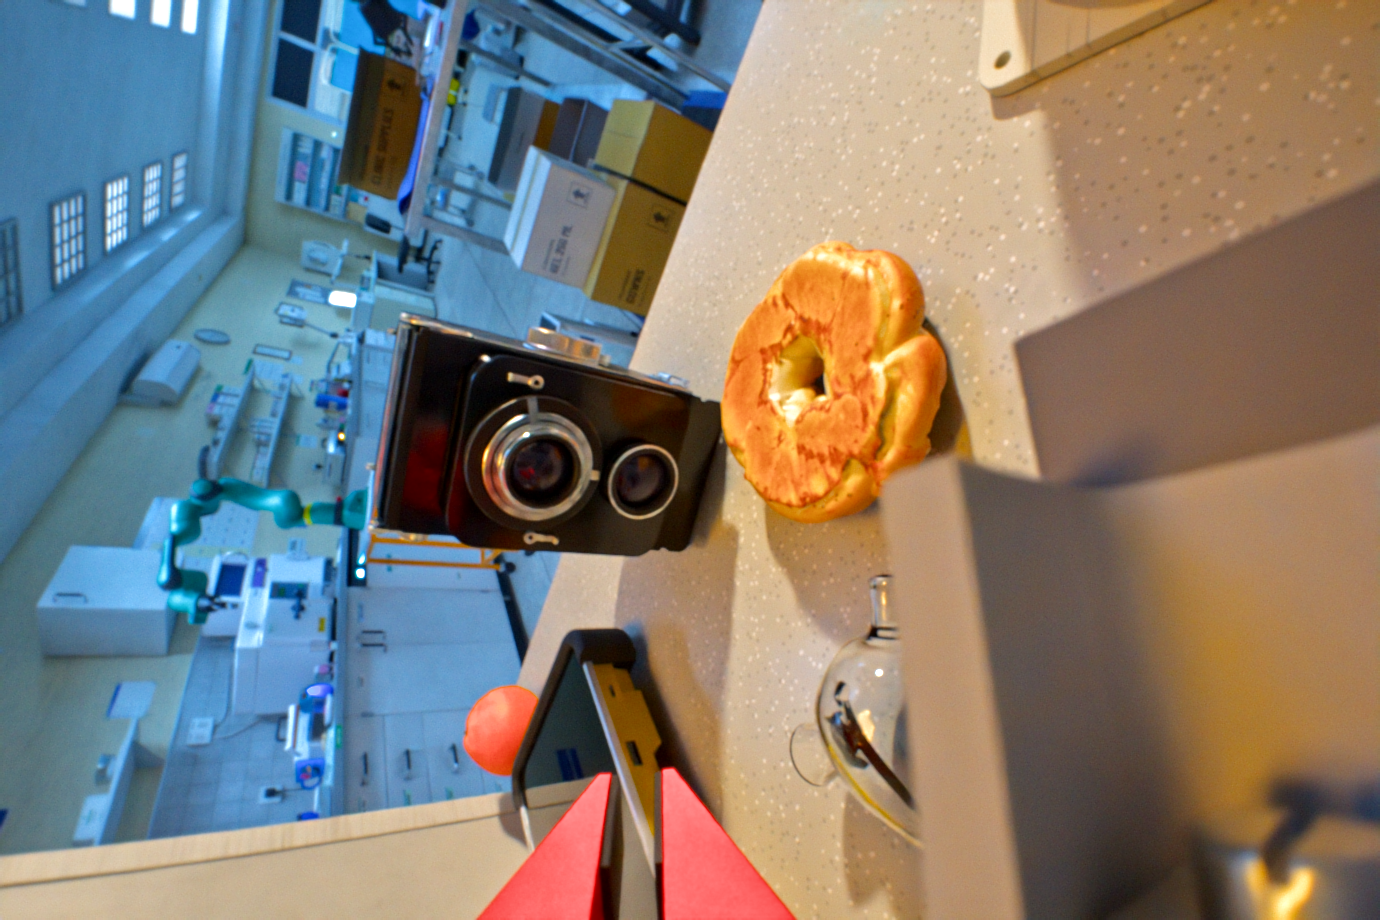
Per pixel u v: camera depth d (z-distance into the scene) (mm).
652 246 1711
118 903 286
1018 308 159
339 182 2004
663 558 300
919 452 162
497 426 197
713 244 294
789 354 200
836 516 178
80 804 2092
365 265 9259
